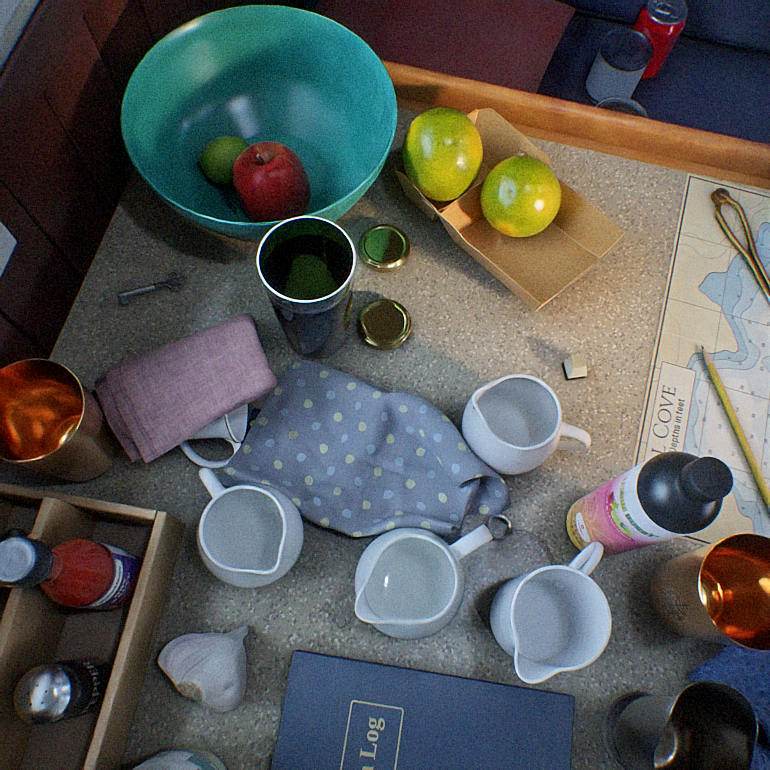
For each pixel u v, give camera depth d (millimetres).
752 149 692
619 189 708
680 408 630
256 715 534
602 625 489
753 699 526
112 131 680
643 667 555
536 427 608
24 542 390
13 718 487
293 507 533
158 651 547
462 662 552
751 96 1100
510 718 523
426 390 628
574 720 541
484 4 965
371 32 947
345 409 602
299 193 630
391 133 599
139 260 661
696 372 642
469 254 671
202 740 527
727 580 557
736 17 1052
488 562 579
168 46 632
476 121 688
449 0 964
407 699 525
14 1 446
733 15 1050
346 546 579
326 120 697
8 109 516
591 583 488
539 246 673
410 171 626
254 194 615
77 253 671
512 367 638
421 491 589
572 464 609
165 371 548
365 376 630
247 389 529
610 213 698
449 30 946
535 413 608
